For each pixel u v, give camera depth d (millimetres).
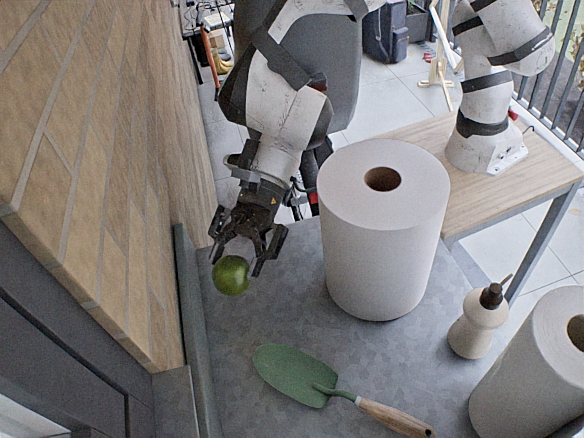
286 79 592
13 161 276
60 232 326
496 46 722
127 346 429
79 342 333
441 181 561
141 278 516
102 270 396
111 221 461
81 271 347
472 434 556
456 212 897
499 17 676
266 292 771
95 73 535
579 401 350
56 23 419
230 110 599
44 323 288
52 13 412
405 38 2809
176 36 2261
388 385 625
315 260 808
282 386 623
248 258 831
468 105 882
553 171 946
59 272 321
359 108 2599
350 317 715
